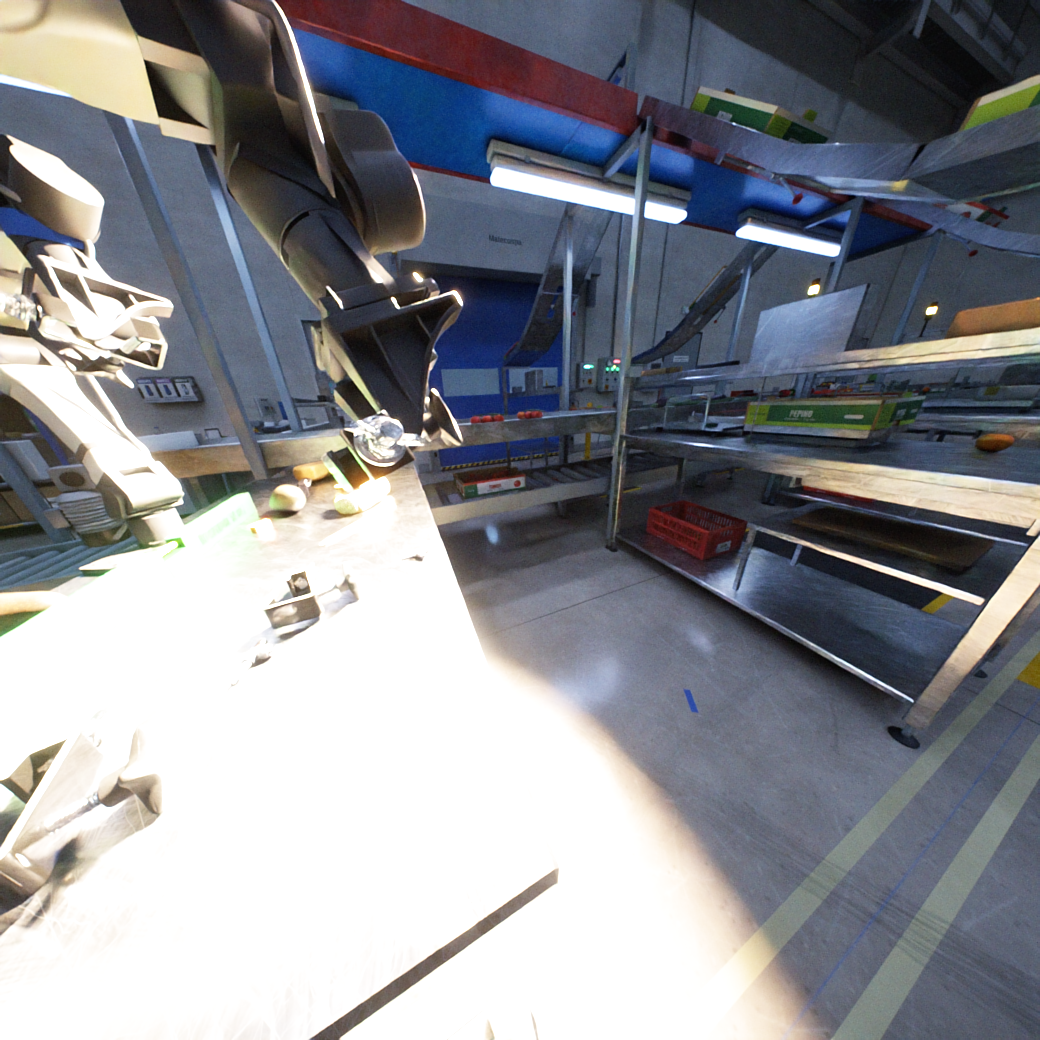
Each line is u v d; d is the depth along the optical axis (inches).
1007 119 22.02
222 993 4.76
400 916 5.38
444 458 176.09
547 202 153.86
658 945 21.74
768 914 22.74
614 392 209.86
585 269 83.76
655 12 143.92
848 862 24.95
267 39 6.05
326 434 63.50
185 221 110.70
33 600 11.78
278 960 5.02
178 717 9.19
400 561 17.63
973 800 28.15
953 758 31.31
